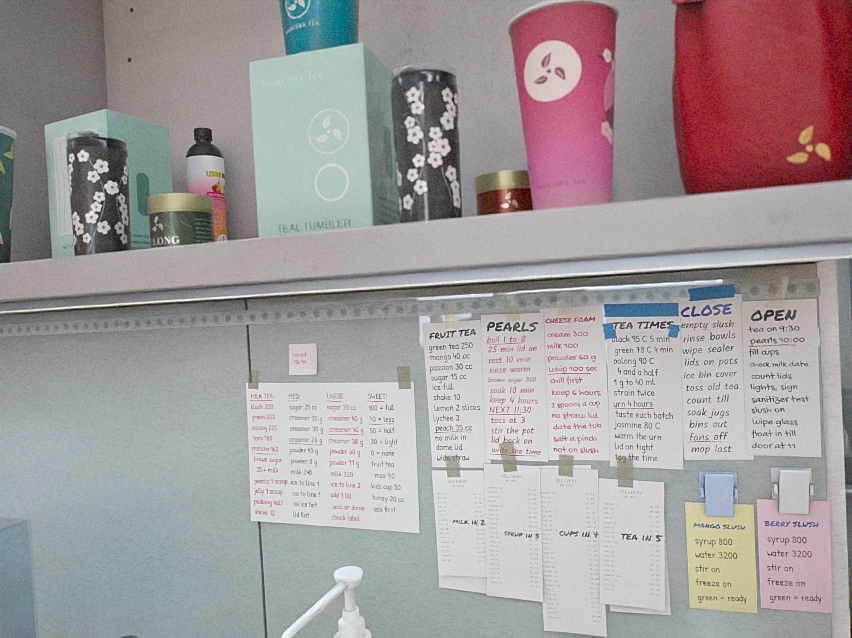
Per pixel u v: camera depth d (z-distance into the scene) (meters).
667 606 0.830
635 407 0.836
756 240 0.410
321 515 0.983
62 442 1.147
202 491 1.055
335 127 0.582
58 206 0.802
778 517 0.785
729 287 0.796
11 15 0.919
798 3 0.445
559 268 0.482
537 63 0.510
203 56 1.020
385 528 0.950
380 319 0.947
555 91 0.504
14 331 1.174
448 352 0.915
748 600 0.800
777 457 0.787
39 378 1.159
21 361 1.172
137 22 1.058
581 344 0.856
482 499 0.902
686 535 0.823
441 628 0.931
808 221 0.401
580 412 0.859
